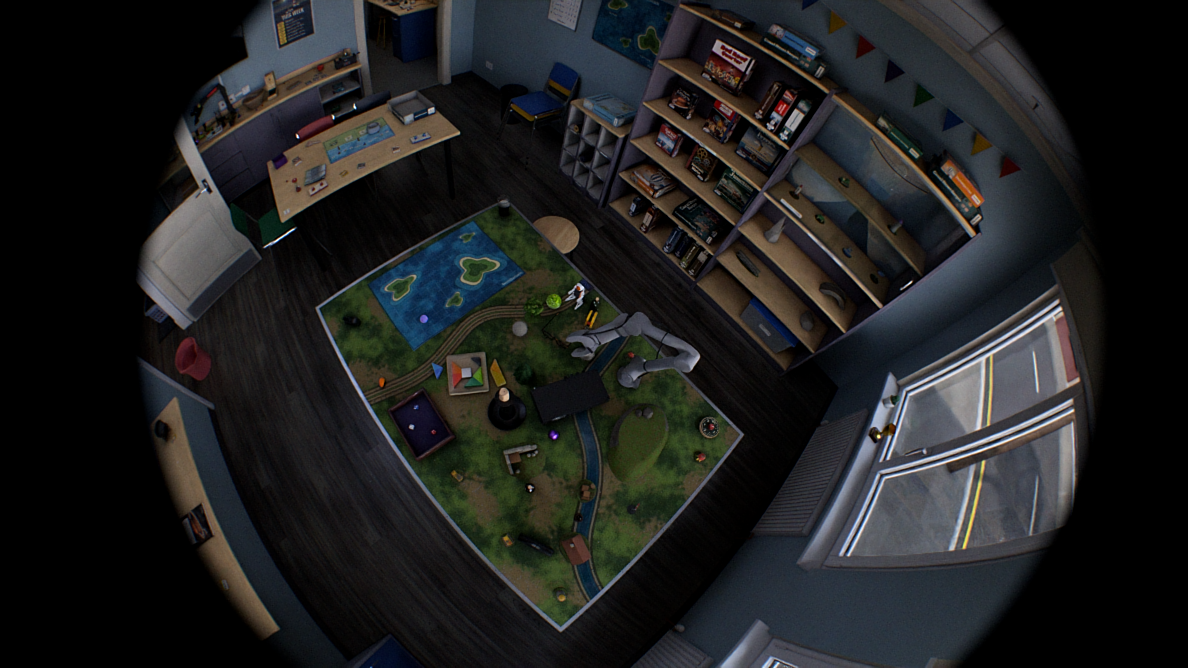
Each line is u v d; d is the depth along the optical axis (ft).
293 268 7.495
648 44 7.725
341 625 4.162
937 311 6.469
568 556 3.918
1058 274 2.977
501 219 6.317
